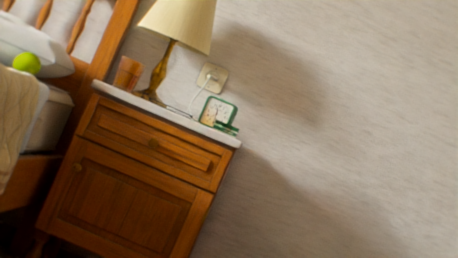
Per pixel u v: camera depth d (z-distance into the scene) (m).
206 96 3.105
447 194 3.082
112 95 2.733
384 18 3.096
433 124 3.086
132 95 2.732
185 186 2.724
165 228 2.726
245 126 3.101
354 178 3.089
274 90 3.100
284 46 3.102
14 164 2.321
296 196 3.093
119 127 2.734
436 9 3.093
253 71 3.103
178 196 2.724
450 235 3.079
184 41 2.863
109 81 3.113
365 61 3.095
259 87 3.102
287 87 3.100
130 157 2.747
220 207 3.098
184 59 3.109
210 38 2.950
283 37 3.103
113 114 2.741
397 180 3.086
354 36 3.097
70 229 2.729
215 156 2.732
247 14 3.107
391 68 3.093
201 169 2.727
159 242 2.726
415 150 3.086
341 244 3.087
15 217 3.113
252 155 3.098
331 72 3.097
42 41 2.648
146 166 2.727
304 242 3.090
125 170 2.728
